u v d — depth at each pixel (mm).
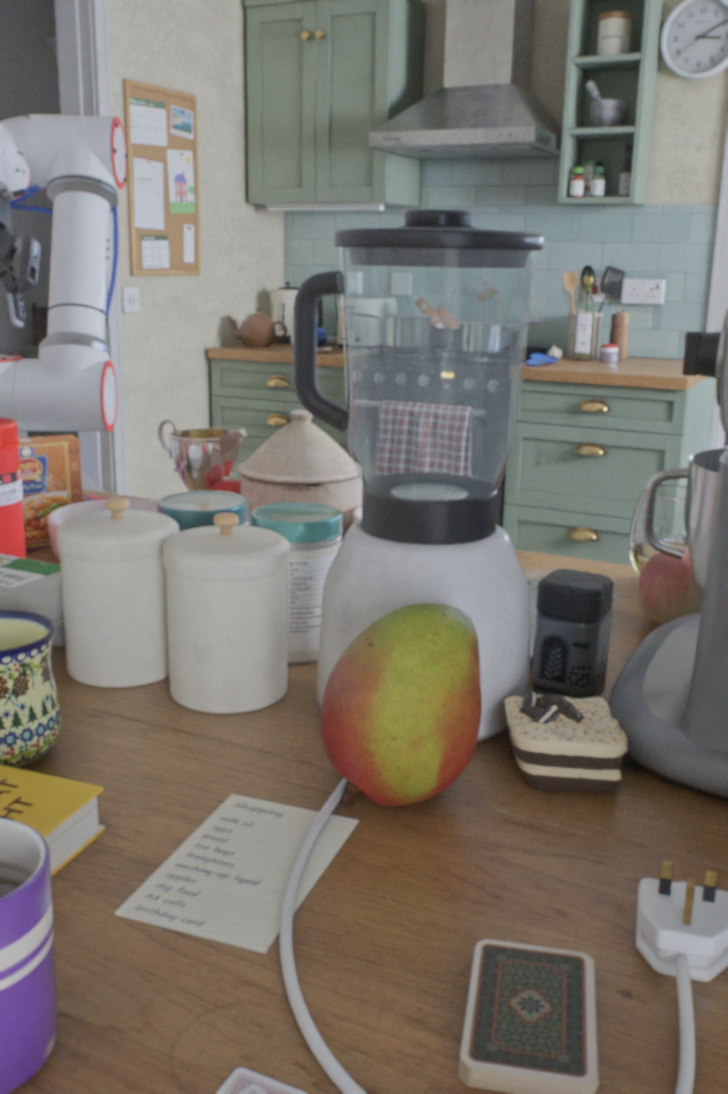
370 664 652
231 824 661
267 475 1233
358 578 760
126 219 3501
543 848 643
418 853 635
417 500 744
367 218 4234
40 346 1700
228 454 1345
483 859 630
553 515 3555
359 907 581
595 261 3879
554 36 3765
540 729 705
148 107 3510
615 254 3842
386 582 746
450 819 674
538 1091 451
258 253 4257
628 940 557
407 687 640
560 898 593
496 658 758
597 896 595
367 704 643
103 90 3298
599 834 660
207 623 802
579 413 3443
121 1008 501
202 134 3816
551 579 839
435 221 718
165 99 3585
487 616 746
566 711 726
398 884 603
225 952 542
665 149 3689
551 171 3874
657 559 1019
